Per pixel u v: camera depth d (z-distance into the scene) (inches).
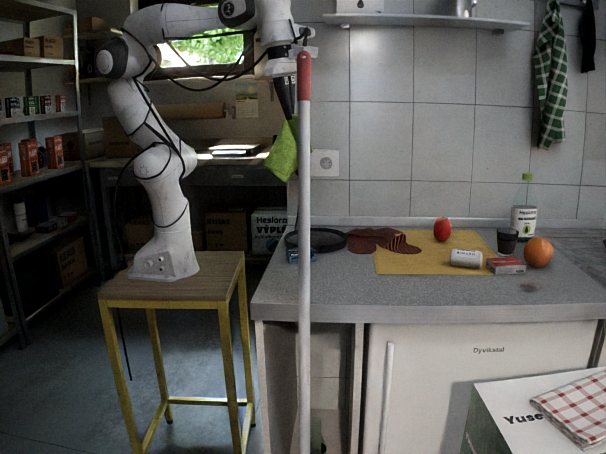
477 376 38.60
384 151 56.65
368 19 48.95
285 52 40.33
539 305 35.14
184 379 81.78
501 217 57.62
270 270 44.15
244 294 62.60
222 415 71.93
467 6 46.38
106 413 70.63
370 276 42.34
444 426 40.38
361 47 53.37
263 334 39.50
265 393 41.13
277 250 49.94
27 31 106.32
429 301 36.78
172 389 78.56
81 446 62.07
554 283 39.25
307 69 33.28
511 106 53.62
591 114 52.72
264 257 124.04
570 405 27.82
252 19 39.70
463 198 57.40
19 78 106.52
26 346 89.66
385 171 57.33
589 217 56.46
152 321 63.78
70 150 120.55
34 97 94.86
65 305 111.09
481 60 52.44
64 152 120.97
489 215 57.70
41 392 74.47
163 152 47.84
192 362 87.56
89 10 128.85
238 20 39.68
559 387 30.56
